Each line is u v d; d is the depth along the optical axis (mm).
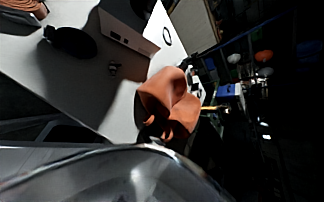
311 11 7240
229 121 4696
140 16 270
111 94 279
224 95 1175
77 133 634
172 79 364
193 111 451
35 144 236
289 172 7963
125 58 324
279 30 8751
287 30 1121
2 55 163
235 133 5371
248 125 11387
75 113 219
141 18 276
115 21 231
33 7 181
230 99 1151
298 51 1141
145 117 352
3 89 581
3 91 581
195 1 1284
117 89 293
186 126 370
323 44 1033
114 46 303
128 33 268
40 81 189
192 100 484
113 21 231
